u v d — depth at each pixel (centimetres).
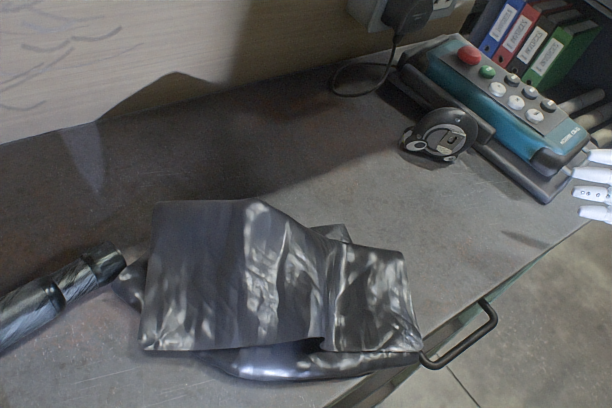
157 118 51.2
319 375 36.8
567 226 55.6
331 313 40.5
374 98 62.1
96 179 44.7
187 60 50.1
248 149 51.5
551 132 57.1
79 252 39.9
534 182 57.2
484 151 59.4
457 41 65.5
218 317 35.8
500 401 138.0
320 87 61.0
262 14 51.4
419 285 45.7
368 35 64.8
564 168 56.5
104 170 45.6
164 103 52.6
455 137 54.4
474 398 136.7
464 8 73.7
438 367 53.3
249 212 38.0
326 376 37.2
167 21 45.3
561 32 203.8
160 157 48.1
